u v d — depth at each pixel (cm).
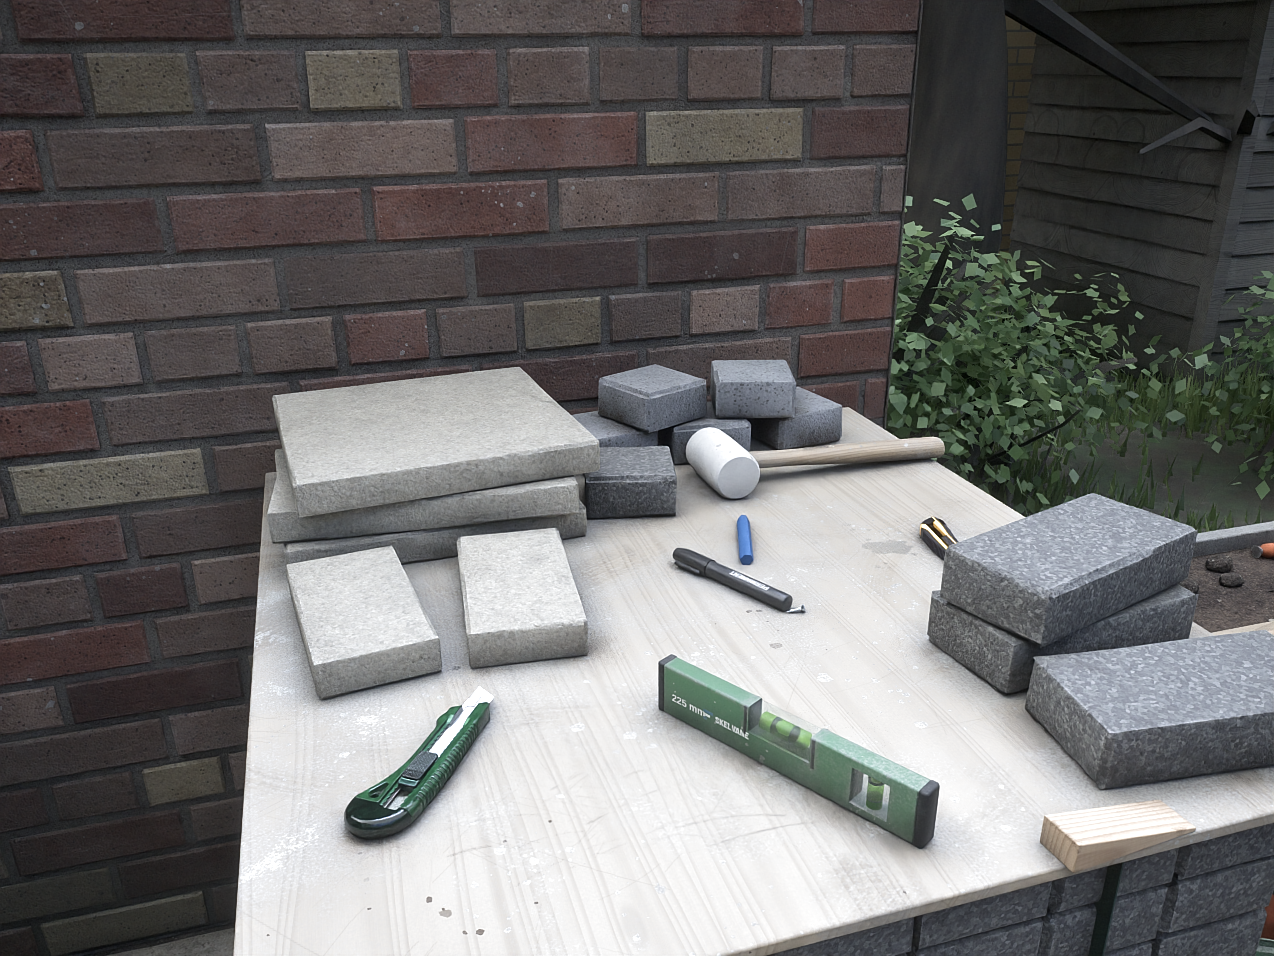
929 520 107.7
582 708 79.5
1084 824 64.3
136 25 109.0
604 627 90.7
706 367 142.4
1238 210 350.5
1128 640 83.4
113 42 109.3
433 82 119.3
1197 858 70.2
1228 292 364.5
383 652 81.4
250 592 135.5
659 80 126.6
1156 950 73.6
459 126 122.2
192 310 120.9
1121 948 72.4
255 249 120.8
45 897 143.4
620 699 80.5
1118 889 68.9
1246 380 352.8
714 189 133.4
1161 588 84.3
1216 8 346.5
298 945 58.5
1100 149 405.0
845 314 145.4
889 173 139.4
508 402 116.3
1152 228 384.1
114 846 143.5
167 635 134.5
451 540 102.9
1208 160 356.7
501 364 134.0
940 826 66.9
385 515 100.0
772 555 103.4
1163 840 65.2
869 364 149.5
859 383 150.4
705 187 132.9
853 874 63.1
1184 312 373.9
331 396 119.3
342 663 80.2
